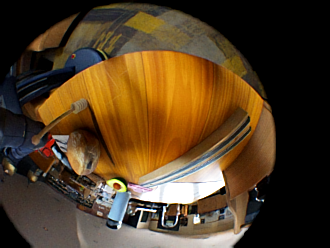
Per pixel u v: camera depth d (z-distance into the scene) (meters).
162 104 0.099
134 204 6.911
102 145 0.198
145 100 0.102
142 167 0.221
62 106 0.138
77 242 0.741
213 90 0.056
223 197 1.610
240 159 0.079
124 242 2.152
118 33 0.247
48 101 0.133
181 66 0.055
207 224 2.309
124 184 0.277
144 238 3.073
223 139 0.073
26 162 1.827
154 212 7.269
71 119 0.162
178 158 0.157
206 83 0.055
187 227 3.482
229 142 0.069
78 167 0.142
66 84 0.098
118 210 0.337
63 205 3.145
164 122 0.117
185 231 3.276
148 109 0.110
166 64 0.060
